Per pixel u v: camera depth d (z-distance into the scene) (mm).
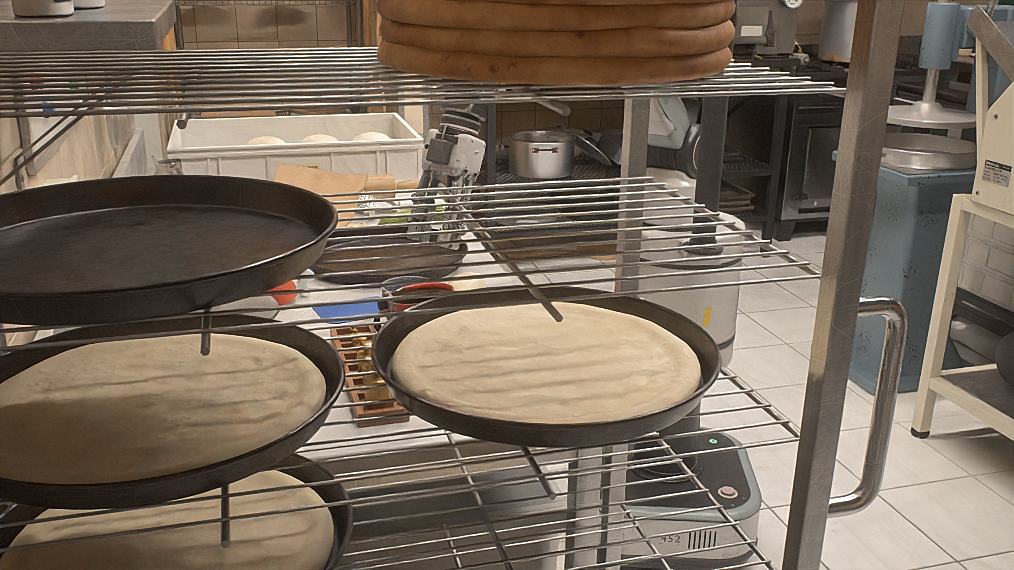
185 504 884
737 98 5332
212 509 879
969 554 2440
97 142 1975
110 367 840
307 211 817
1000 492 2724
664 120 2017
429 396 783
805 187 4968
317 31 4826
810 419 724
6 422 742
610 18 636
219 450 704
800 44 5596
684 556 2281
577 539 1271
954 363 3414
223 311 625
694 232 2025
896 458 2900
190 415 757
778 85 681
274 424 738
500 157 4750
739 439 2999
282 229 802
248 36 4743
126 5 1113
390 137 2677
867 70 626
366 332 1418
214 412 762
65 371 828
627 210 883
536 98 604
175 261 717
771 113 5005
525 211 4663
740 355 3624
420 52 683
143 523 855
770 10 4332
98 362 849
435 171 1502
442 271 1704
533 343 904
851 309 688
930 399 2977
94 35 902
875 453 749
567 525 1292
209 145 2550
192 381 815
